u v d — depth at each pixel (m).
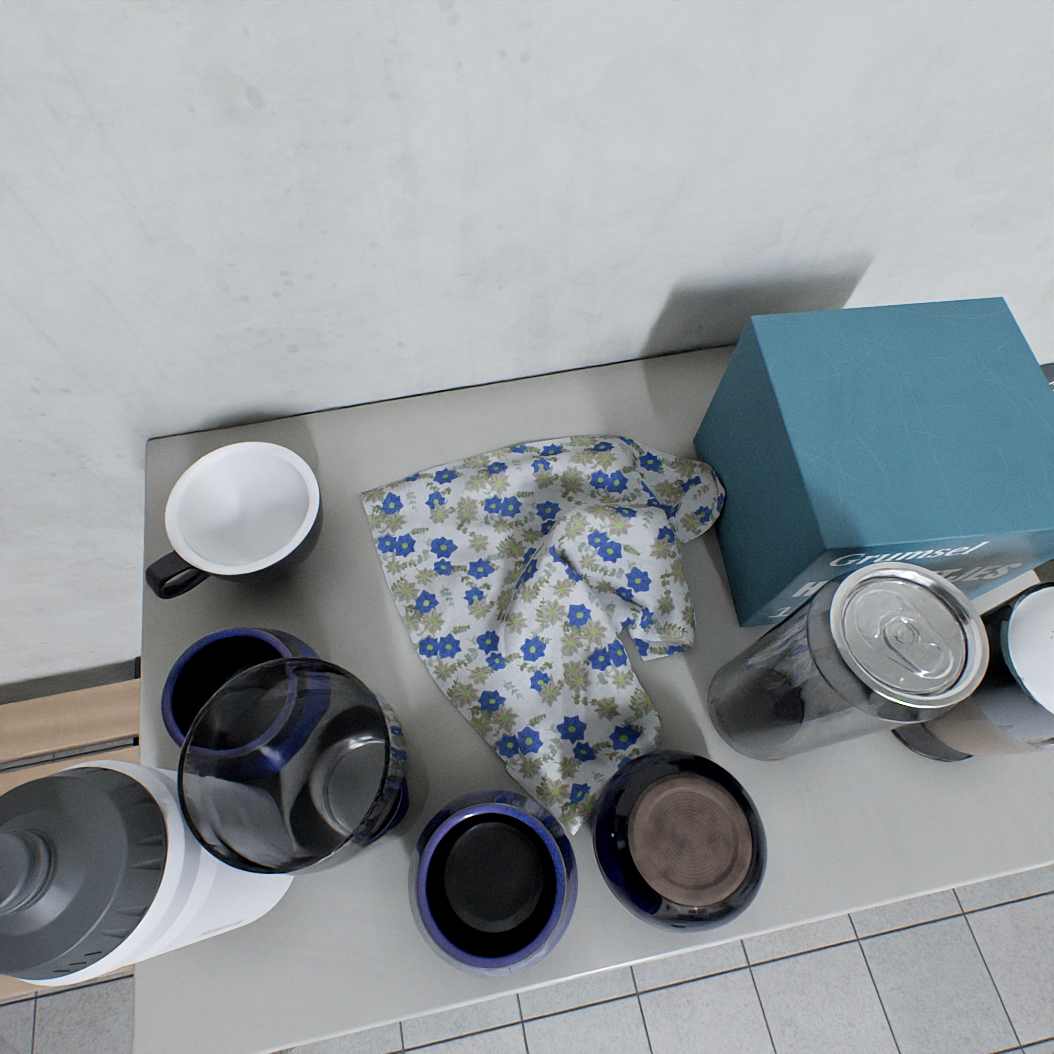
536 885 0.364
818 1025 1.086
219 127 0.307
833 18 0.318
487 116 0.328
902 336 0.366
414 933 0.360
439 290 0.423
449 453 0.487
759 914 0.364
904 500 0.323
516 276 0.426
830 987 1.108
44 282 0.362
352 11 0.276
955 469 0.331
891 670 0.251
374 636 0.429
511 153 0.348
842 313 0.373
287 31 0.278
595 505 0.430
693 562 0.451
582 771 0.391
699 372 0.517
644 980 1.112
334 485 0.476
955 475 0.329
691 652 0.425
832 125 0.371
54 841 0.208
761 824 0.333
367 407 0.504
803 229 0.439
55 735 0.841
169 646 0.427
